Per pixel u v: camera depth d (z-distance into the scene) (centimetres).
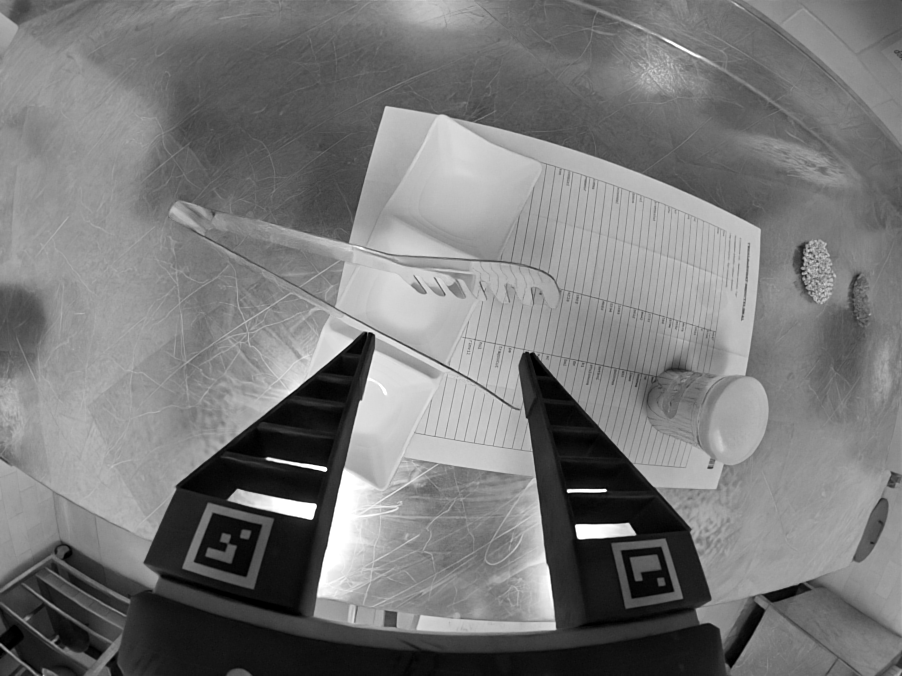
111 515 29.0
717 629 6.3
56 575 89.7
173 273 28.8
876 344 35.9
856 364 35.4
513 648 6.6
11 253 26.5
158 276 28.7
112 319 28.4
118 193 27.9
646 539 8.5
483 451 31.2
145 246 28.4
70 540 109.9
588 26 30.6
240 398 29.8
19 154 25.8
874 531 95.0
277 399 30.0
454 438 31.0
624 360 31.9
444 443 31.0
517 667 5.7
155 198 28.3
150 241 28.5
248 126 28.8
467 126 30.0
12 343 27.1
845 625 86.5
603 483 11.6
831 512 36.3
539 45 30.3
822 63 22.7
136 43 26.8
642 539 8.5
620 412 32.0
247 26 28.0
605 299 31.5
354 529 31.0
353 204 29.9
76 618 90.5
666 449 32.6
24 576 75.7
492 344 30.9
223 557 6.7
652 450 32.5
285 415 11.3
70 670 60.1
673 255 31.9
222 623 5.5
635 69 31.2
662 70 31.4
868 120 24.5
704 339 32.5
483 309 30.8
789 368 34.0
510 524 32.0
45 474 28.0
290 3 28.2
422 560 31.5
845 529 37.1
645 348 32.0
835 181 34.0
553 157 30.7
